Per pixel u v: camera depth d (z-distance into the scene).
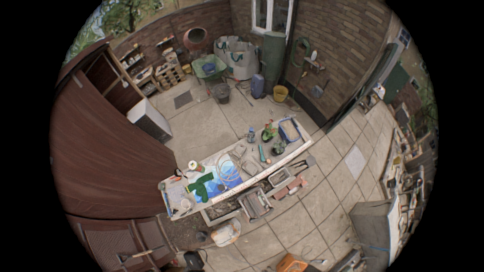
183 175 0.883
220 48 2.507
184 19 1.731
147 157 1.065
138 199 0.626
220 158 0.937
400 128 1.752
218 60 2.227
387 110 2.200
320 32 0.919
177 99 2.531
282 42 1.343
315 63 1.252
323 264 0.763
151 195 0.820
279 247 1.143
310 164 1.044
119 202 0.411
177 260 0.985
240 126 2.077
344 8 0.361
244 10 1.700
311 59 1.305
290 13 1.051
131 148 0.835
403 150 1.328
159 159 1.315
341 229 1.090
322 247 1.009
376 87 1.527
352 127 1.952
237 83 2.562
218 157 0.947
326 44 0.978
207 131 2.064
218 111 2.257
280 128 0.921
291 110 2.191
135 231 0.733
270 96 2.380
